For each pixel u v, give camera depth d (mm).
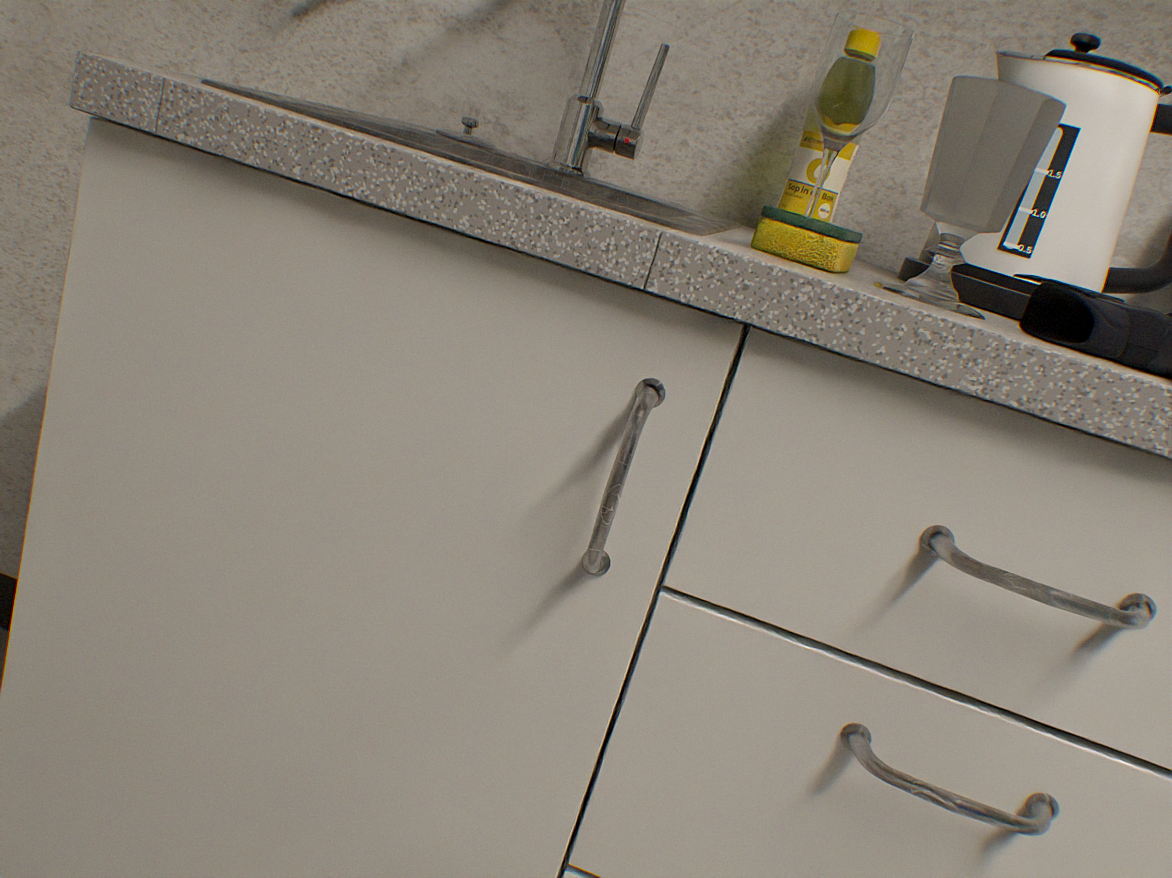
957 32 1136
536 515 741
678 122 1223
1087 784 691
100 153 762
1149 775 680
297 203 735
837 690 717
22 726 889
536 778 785
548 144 1263
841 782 730
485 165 741
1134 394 616
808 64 1177
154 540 820
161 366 786
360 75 1299
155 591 830
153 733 859
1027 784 700
